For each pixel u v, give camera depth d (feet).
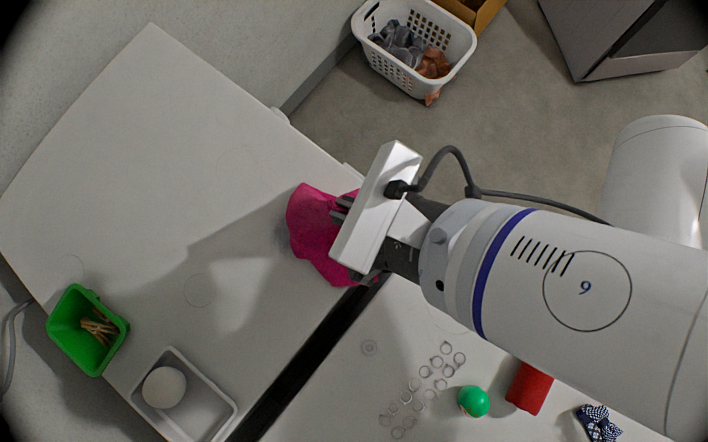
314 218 1.633
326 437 1.847
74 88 2.296
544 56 5.528
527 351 0.653
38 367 2.038
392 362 1.911
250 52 3.691
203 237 2.017
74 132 2.125
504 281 0.663
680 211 0.821
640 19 3.795
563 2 5.031
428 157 5.241
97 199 2.053
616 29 4.219
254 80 4.083
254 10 3.305
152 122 2.131
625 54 4.442
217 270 1.987
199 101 2.152
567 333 0.569
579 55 5.077
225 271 1.986
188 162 2.088
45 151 2.105
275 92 4.626
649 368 0.469
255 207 2.045
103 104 2.154
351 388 1.889
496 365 1.908
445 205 0.948
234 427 1.858
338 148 5.261
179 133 2.118
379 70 5.334
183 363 1.898
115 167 2.085
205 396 1.871
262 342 1.926
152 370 1.836
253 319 1.945
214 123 2.128
